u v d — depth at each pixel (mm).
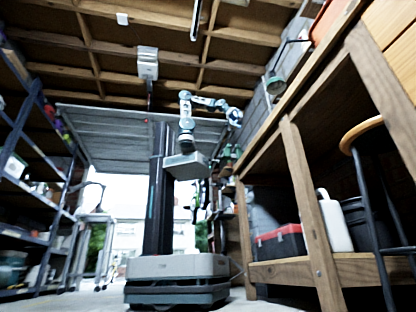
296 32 2045
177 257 1094
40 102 2069
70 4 1957
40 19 2187
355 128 780
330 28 743
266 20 2254
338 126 1204
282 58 2275
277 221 1679
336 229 869
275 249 1192
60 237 2699
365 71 628
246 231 1488
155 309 1123
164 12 2156
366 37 632
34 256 2877
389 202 843
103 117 2994
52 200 2639
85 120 3038
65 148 2716
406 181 1043
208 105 1628
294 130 1000
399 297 1044
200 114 3563
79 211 3627
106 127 3196
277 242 1179
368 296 1194
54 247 2622
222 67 2585
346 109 1077
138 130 3289
